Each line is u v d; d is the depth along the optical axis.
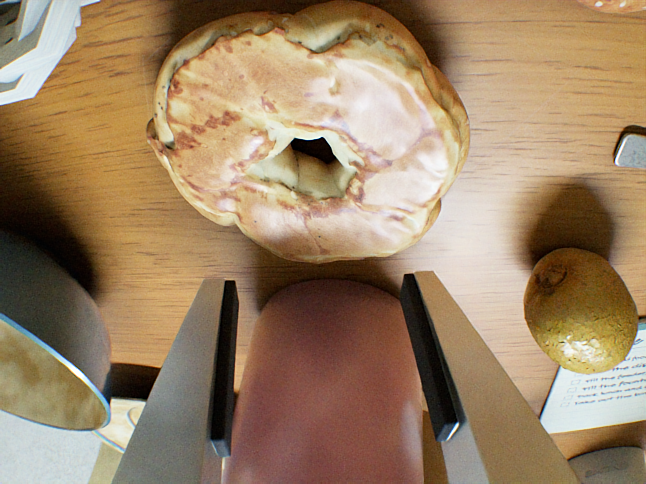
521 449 0.053
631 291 0.184
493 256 0.176
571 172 0.143
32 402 0.221
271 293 0.205
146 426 0.054
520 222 0.162
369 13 0.094
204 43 0.097
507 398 0.060
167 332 0.240
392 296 0.194
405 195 0.123
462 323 0.073
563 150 0.137
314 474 0.128
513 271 0.181
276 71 0.099
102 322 0.189
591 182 0.145
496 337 0.217
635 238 0.161
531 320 0.155
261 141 0.114
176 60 0.102
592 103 0.124
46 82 0.133
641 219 0.154
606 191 0.147
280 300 0.190
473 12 0.110
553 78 0.120
